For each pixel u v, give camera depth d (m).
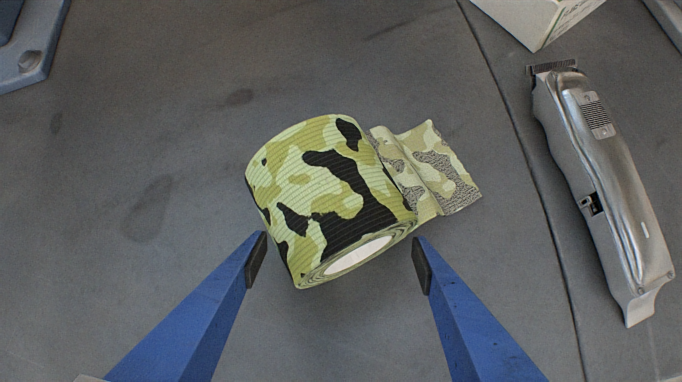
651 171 0.193
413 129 0.205
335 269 0.162
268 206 0.146
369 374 0.162
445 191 0.192
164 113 0.216
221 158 0.203
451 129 0.206
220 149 0.205
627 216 0.152
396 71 0.221
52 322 0.171
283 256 0.146
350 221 0.131
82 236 0.189
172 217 0.192
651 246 0.146
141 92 0.223
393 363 0.163
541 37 0.210
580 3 0.202
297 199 0.137
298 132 0.144
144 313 0.174
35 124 0.220
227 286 0.115
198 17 0.245
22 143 0.214
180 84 0.223
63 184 0.201
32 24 0.244
